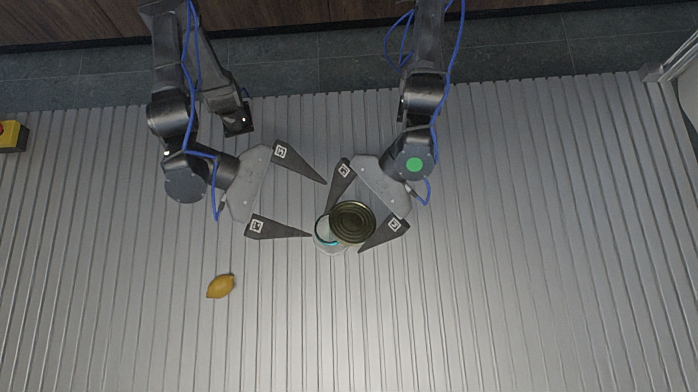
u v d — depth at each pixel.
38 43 2.234
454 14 2.170
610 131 1.109
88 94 2.191
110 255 1.076
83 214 1.115
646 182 1.062
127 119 1.198
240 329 1.002
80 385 0.982
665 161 1.075
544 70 2.092
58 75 2.237
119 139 1.179
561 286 1.005
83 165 1.160
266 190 1.109
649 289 0.981
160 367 0.985
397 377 0.952
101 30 2.082
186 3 0.748
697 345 0.940
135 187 1.131
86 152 1.172
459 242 1.039
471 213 1.061
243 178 0.730
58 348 1.011
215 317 1.025
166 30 0.714
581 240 1.037
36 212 1.124
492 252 1.039
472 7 2.049
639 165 1.085
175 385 0.971
